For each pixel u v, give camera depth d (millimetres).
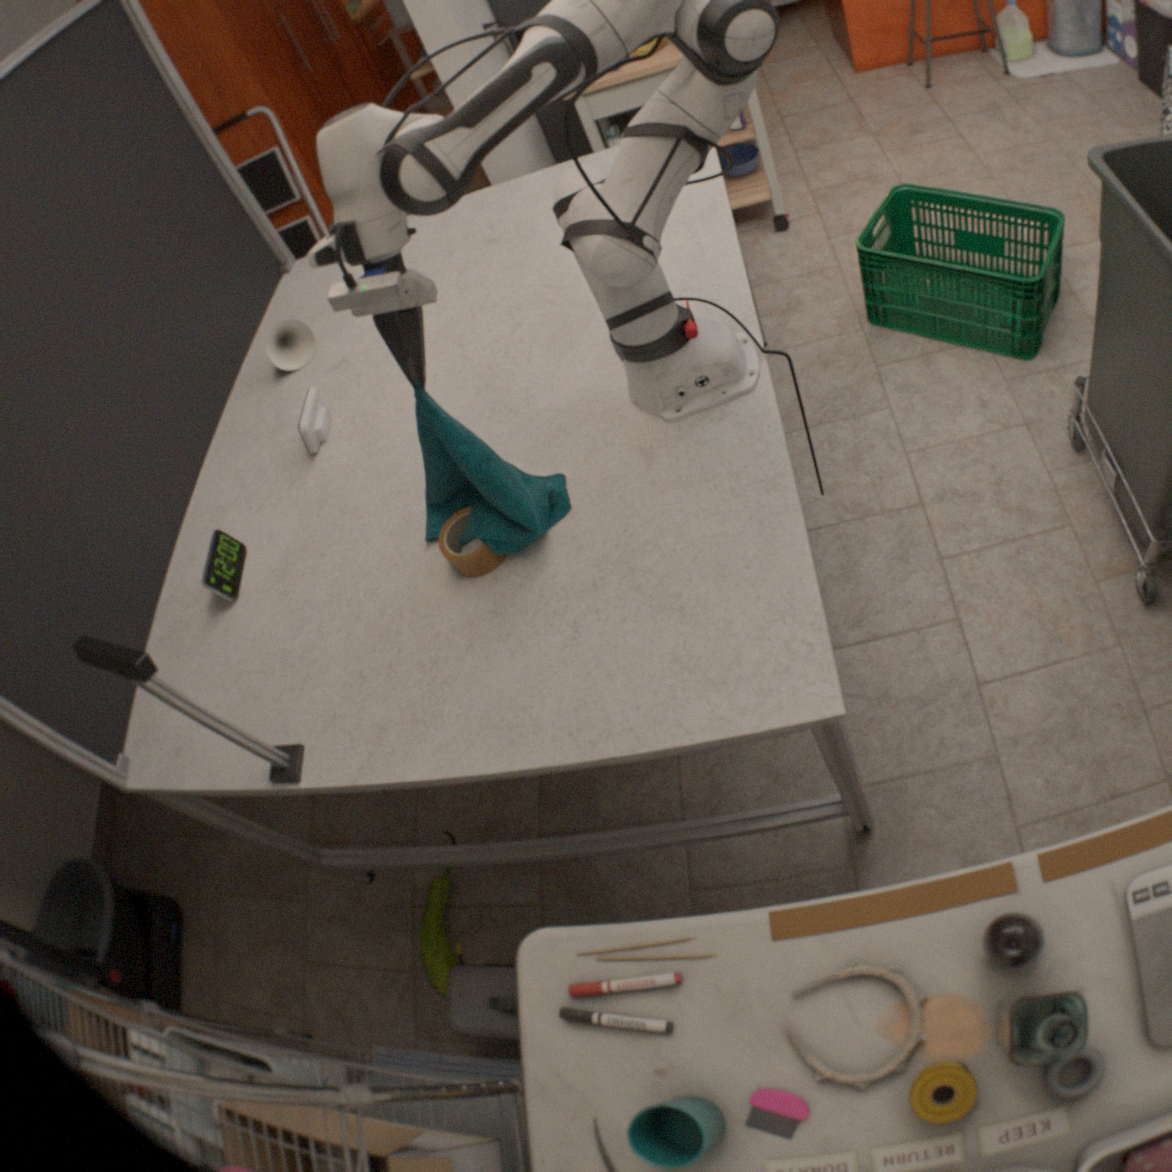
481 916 1510
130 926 1372
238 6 2577
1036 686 1573
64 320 1167
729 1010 718
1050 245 2023
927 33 3131
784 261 2713
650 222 992
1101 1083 548
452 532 1170
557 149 2932
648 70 2293
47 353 1112
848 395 2245
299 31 3082
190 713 832
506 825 1650
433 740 985
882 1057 644
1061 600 1684
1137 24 2813
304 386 1608
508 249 1734
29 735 859
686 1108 581
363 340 1656
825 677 922
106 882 1391
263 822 1760
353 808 1748
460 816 1686
